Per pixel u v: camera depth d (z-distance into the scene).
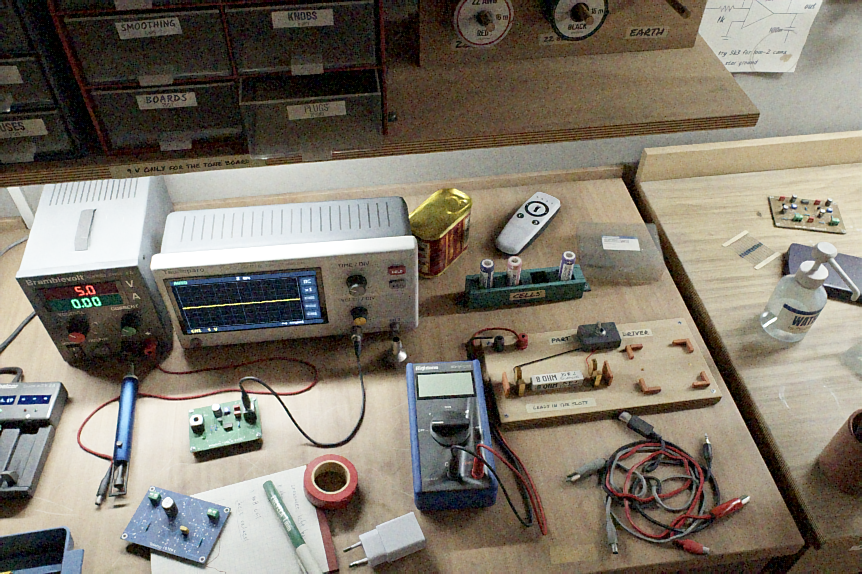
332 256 0.834
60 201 0.887
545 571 0.747
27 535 0.745
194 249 0.842
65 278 0.812
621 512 0.790
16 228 1.082
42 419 0.831
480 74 0.817
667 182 1.164
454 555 0.757
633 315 0.977
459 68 0.825
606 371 0.883
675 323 0.953
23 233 1.077
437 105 0.776
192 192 1.091
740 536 0.773
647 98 0.787
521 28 0.809
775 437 0.853
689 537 0.772
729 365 0.936
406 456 0.834
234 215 0.879
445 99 0.783
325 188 1.120
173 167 0.718
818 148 1.164
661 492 0.806
